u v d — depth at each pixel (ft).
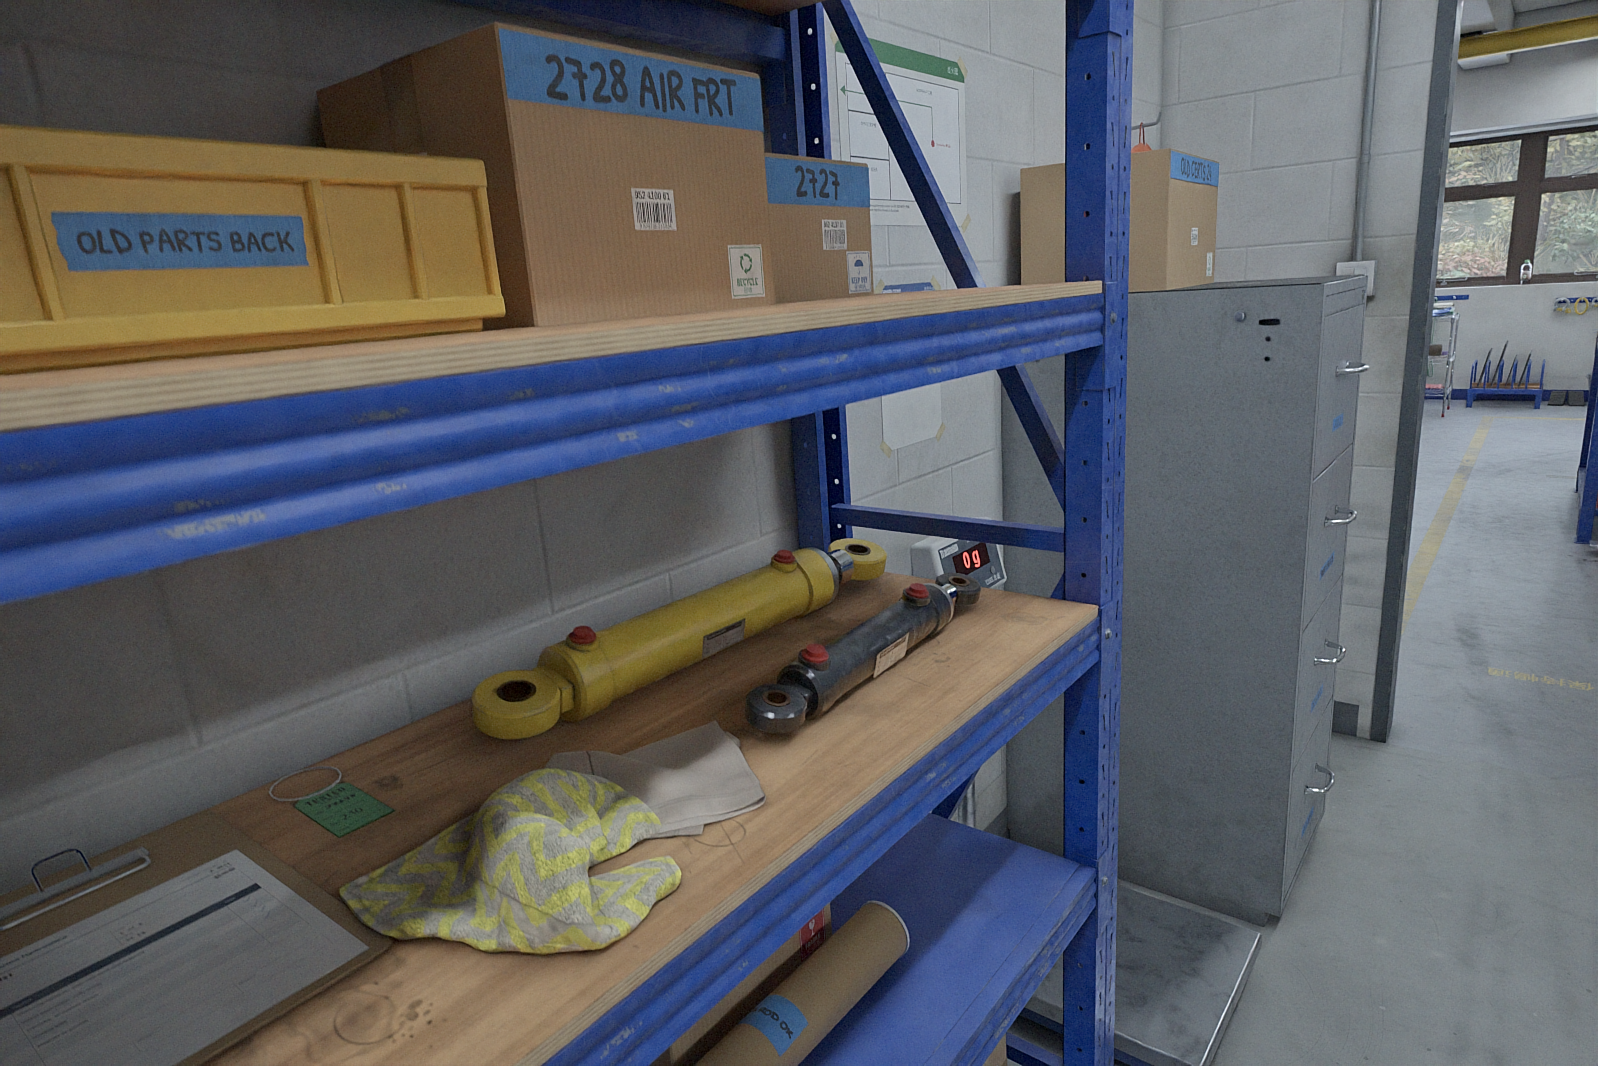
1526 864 6.969
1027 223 6.397
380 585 3.250
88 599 2.593
